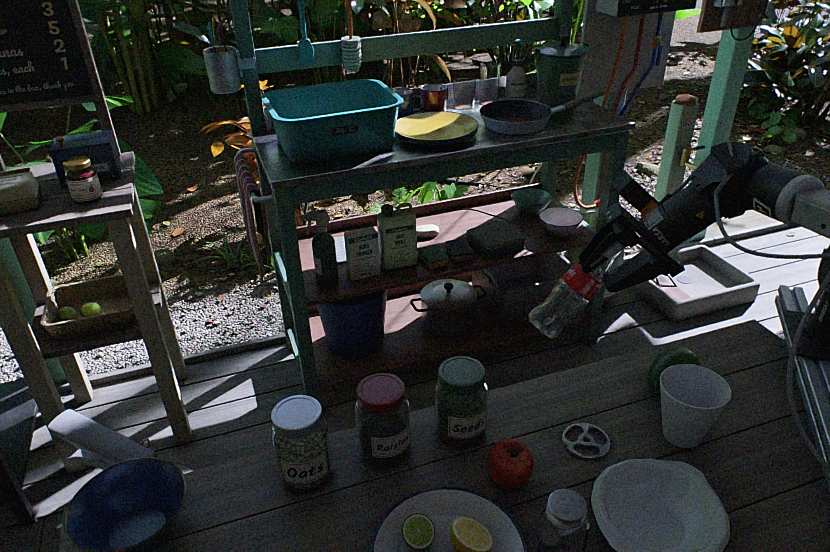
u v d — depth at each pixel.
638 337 2.460
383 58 2.031
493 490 0.896
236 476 0.930
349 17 1.889
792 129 4.699
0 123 3.241
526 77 2.126
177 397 1.966
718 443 0.955
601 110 2.076
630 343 2.431
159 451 2.043
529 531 0.839
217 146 3.530
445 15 4.956
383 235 1.970
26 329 1.714
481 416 0.939
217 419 2.156
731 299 2.576
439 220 2.329
